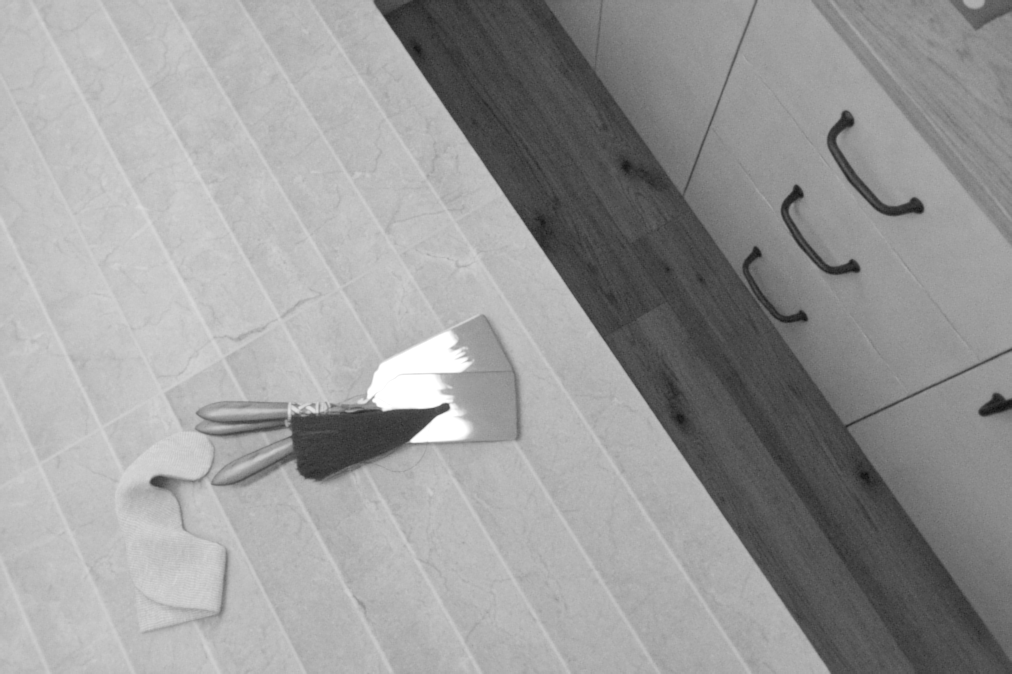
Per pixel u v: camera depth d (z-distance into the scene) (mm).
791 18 954
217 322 807
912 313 1042
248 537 751
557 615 720
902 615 1444
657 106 1421
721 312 1603
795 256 1248
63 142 868
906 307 1047
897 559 1469
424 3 1820
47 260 833
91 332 810
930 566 1463
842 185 1036
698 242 1643
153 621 733
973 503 1149
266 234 829
